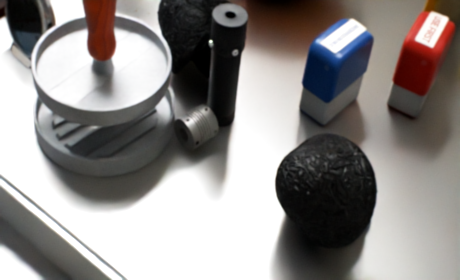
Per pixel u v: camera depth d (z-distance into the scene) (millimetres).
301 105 688
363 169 548
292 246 583
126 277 550
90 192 603
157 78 617
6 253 240
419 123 696
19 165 616
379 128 686
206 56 679
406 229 605
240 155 647
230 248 576
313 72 653
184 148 646
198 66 692
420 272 577
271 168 639
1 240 243
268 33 772
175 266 560
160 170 626
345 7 817
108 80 610
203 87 704
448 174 653
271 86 714
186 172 627
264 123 677
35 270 236
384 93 721
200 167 633
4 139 635
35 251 241
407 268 578
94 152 628
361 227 551
